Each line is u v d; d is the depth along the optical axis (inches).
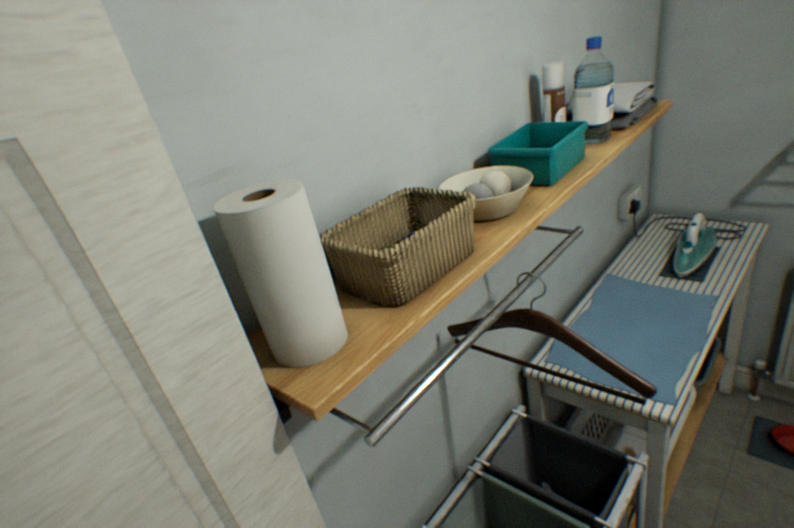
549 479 60.46
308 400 23.60
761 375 87.94
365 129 34.06
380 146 35.45
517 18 45.47
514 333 57.74
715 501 75.96
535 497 49.69
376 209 33.94
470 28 40.59
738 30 69.55
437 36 37.77
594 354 34.69
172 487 20.94
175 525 21.37
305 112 30.14
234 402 22.51
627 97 49.40
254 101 27.50
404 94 36.29
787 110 70.37
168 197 18.59
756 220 78.48
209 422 21.68
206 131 25.81
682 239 69.48
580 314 65.96
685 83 75.63
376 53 33.51
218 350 21.38
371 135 34.59
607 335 61.25
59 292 16.60
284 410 33.16
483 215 36.76
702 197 81.72
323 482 37.79
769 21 67.77
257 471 24.28
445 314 46.05
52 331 16.50
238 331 21.99
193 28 24.35
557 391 58.32
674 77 76.16
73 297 16.94
